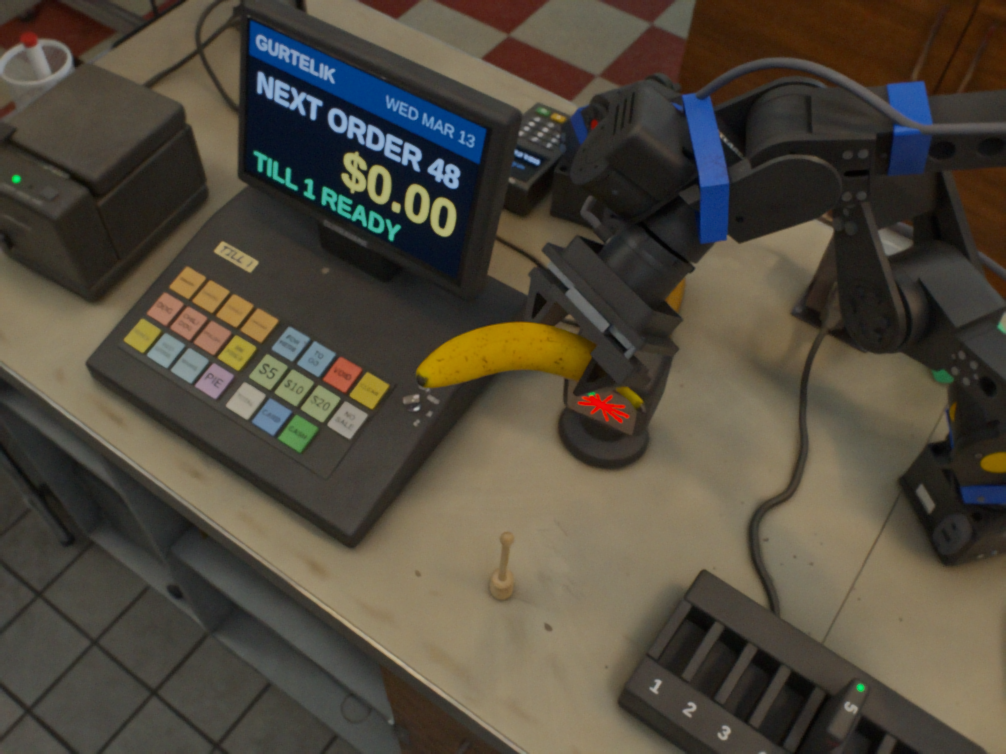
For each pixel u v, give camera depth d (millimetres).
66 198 930
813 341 1029
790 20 2042
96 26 2775
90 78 1026
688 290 1065
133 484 1233
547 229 1111
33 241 984
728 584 817
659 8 2891
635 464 938
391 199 880
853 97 576
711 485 927
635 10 2882
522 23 2829
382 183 876
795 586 870
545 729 793
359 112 849
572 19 2847
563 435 943
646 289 661
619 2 2902
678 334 1029
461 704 803
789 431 964
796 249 1104
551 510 907
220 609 1633
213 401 920
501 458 938
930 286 665
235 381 927
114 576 1824
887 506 919
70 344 1001
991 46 1824
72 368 984
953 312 657
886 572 880
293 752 1652
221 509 898
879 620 853
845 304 711
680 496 919
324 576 864
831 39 2015
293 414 907
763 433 962
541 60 2733
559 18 2848
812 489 927
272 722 1680
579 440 933
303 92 872
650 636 840
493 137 790
